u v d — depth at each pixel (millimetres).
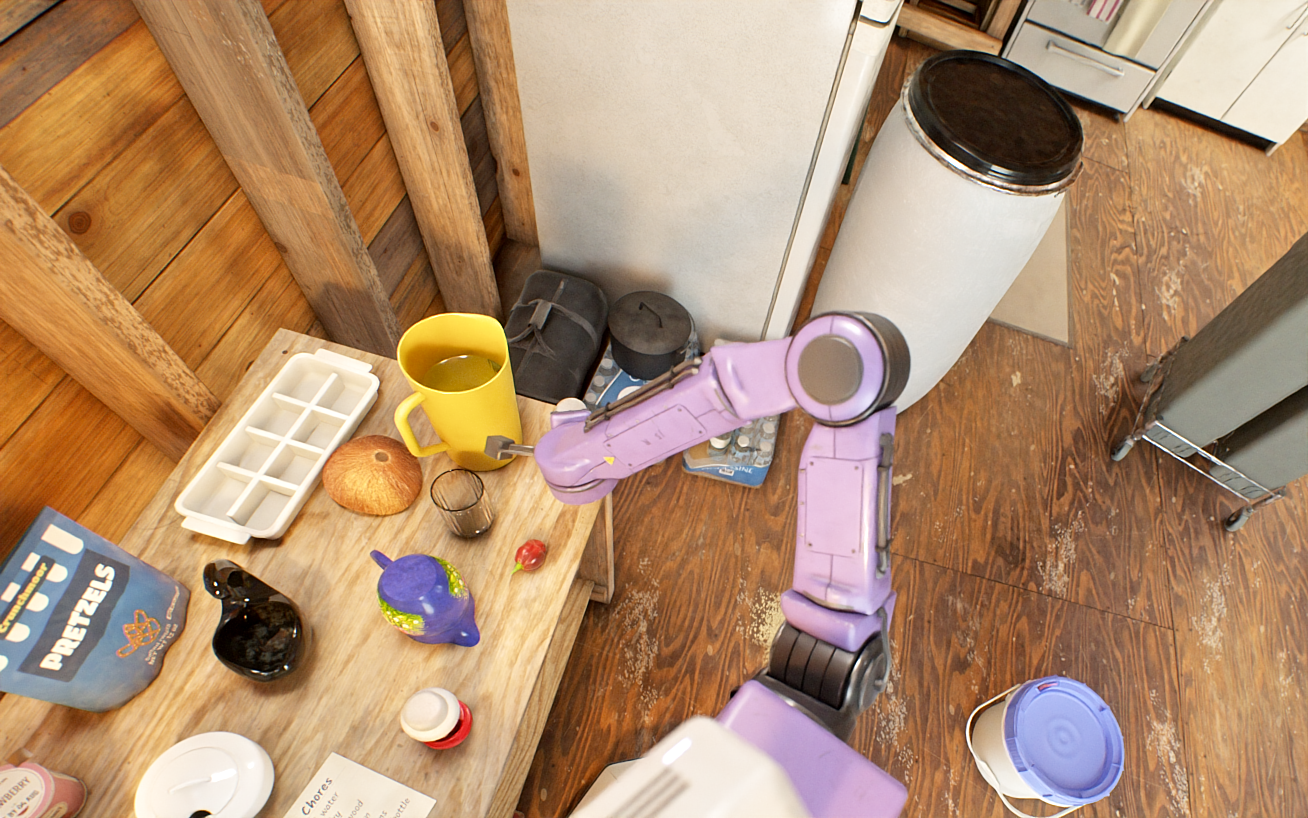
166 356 848
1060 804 1587
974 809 1754
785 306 1912
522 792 1529
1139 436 2320
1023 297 2684
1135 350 2712
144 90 878
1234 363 1982
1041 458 2340
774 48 1313
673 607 1800
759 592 1876
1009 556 2128
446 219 1580
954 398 2367
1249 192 3477
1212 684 2098
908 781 1745
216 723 788
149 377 846
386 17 1189
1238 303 2170
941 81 1486
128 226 908
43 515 648
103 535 1000
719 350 584
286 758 789
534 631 918
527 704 881
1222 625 2208
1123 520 2305
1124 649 2078
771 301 1998
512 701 873
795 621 617
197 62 888
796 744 540
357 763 804
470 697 864
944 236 1525
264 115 942
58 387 877
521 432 1015
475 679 874
